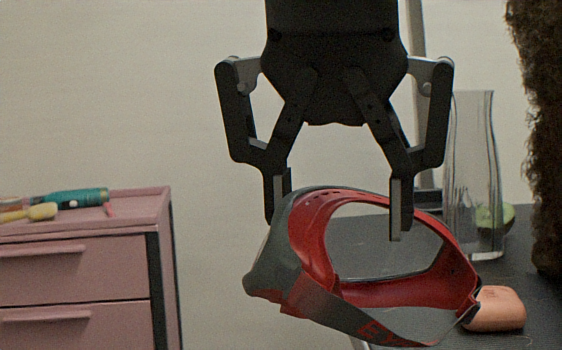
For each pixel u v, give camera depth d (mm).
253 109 2012
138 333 1722
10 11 2055
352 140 1988
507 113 1907
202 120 2038
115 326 1727
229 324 2133
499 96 1902
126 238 1686
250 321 2123
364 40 487
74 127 2092
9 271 1739
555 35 853
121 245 1690
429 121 488
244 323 2126
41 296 1739
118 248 1692
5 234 1719
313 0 466
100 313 1726
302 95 507
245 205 2064
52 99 2086
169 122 2052
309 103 514
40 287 1735
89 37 2039
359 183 2006
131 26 2017
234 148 541
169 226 2030
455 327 840
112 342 1735
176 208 2094
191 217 2092
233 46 1988
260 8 1957
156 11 1999
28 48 2068
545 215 931
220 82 530
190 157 2062
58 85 2076
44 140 2110
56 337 1752
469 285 537
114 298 1715
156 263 1681
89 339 1742
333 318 479
